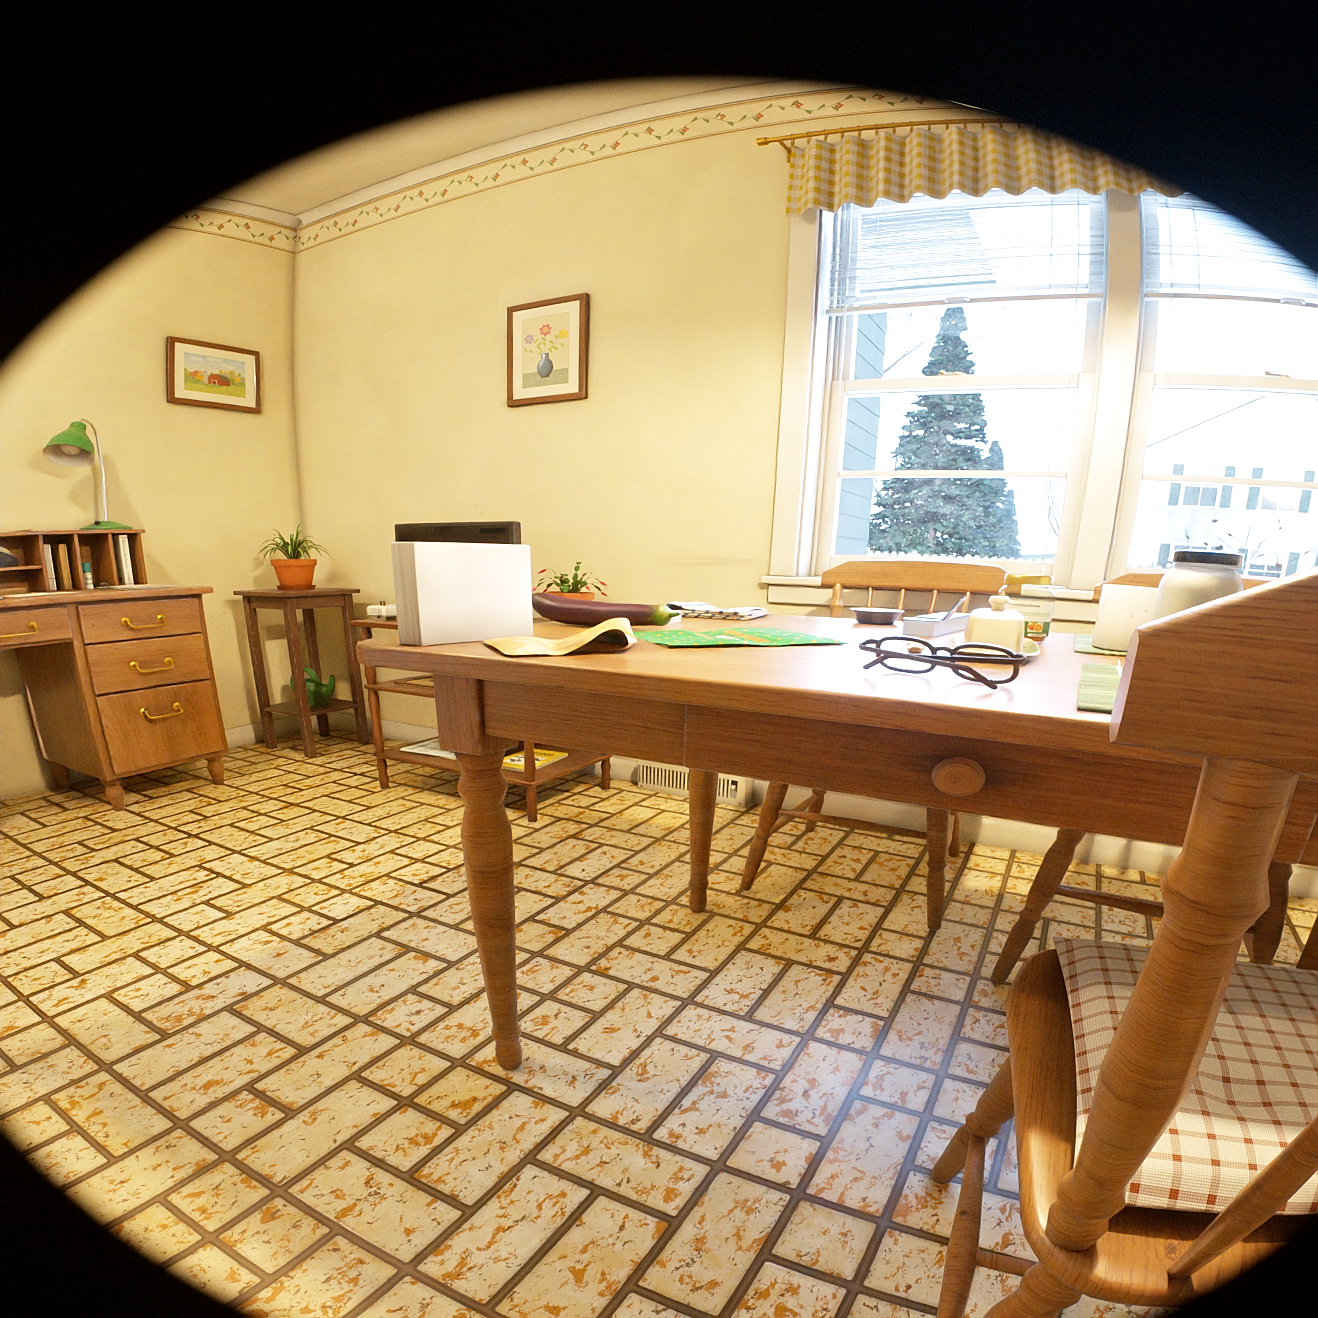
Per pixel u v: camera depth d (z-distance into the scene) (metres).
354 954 1.275
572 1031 1.089
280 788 2.173
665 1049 1.054
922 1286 0.658
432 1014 1.113
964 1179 0.662
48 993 1.067
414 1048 1.028
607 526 2.096
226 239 2.038
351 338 2.290
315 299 2.308
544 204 1.841
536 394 2.041
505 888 0.873
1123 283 1.370
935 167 1.363
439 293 2.085
